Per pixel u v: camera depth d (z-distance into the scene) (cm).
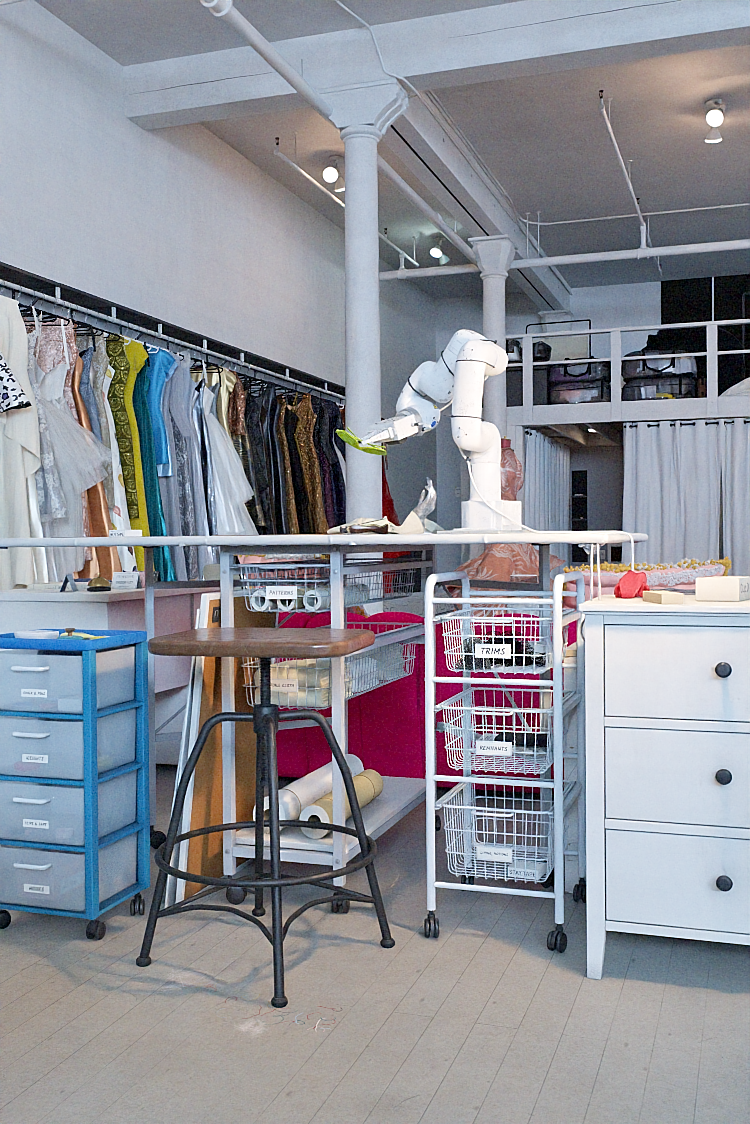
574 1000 223.8
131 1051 203.0
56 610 390.5
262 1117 179.5
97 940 259.6
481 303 1495.5
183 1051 202.9
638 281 1420.5
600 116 861.8
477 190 969.3
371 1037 207.9
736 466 1106.4
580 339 1316.0
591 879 234.2
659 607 227.7
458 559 1511.1
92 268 727.6
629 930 232.0
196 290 863.8
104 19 694.7
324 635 243.5
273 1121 178.2
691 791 227.7
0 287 638.4
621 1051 201.4
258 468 855.6
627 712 231.6
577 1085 189.1
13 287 600.6
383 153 940.5
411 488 1406.4
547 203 1085.3
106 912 279.1
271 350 998.2
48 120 682.6
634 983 232.0
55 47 689.8
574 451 1458.6
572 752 288.7
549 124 877.6
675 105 841.0
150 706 334.0
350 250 718.2
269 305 994.4
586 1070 194.4
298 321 1057.8
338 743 274.0
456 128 884.5
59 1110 182.2
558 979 234.4
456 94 816.7
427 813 260.0
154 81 756.2
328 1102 184.1
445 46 690.9
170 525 731.0
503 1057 199.5
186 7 679.9
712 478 1124.1
